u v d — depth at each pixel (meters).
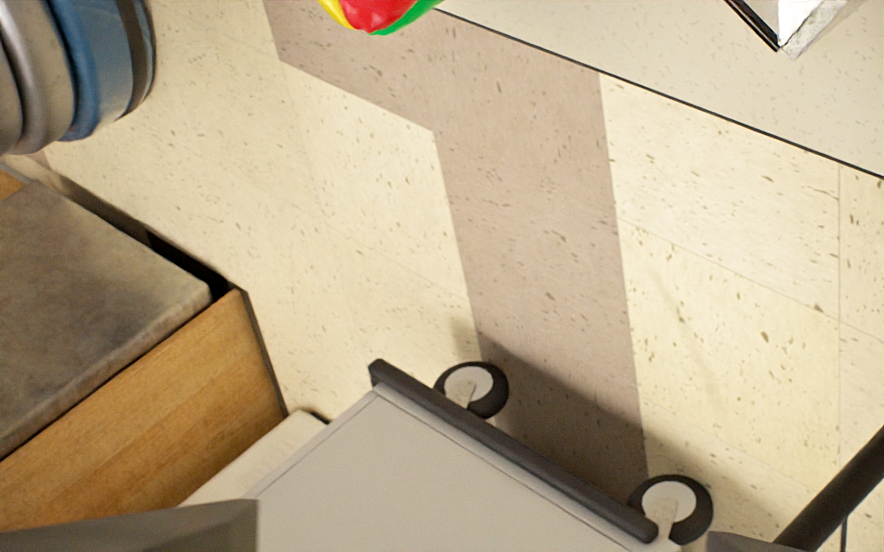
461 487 2.066
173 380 2.807
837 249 1.624
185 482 2.932
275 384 2.989
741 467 1.997
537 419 2.315
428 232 2.218
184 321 2.802
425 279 2.307
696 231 1.776
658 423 2.078
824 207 1.600
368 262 2.407
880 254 1.582
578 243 1.962
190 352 2.810
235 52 2.314
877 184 1.527
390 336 2.505
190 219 2.810
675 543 2.032
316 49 2.141
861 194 1.551
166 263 2.871
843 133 0.418
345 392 2.770
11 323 2.816
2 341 2.783
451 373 2.299
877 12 0.385
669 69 0.452
